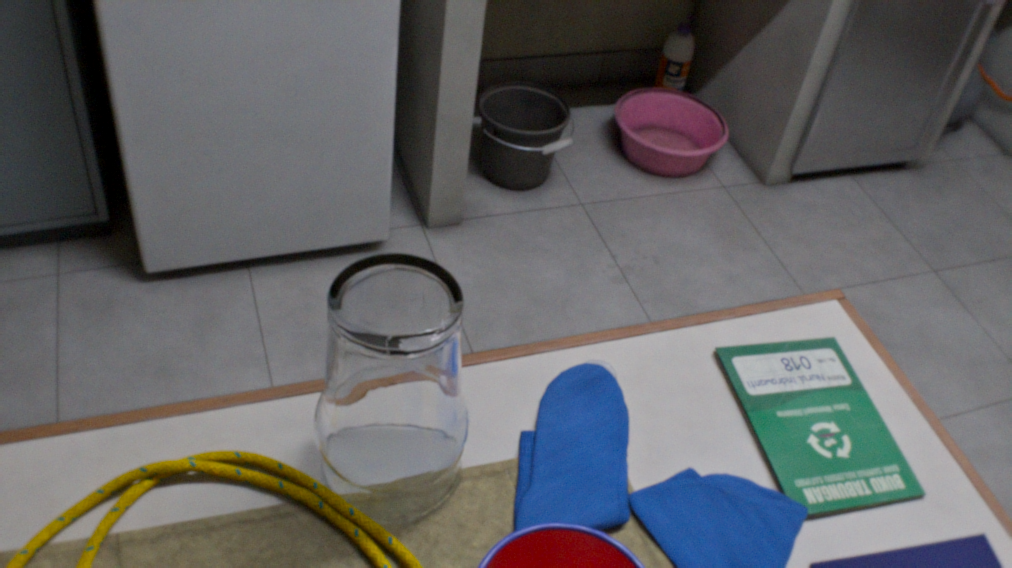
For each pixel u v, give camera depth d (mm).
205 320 1847
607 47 2583
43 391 1673
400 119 2221
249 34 1566
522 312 1962
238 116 1674
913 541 586
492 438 612
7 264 1893
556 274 2058
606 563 460
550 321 1952
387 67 1704
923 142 2437
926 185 2486
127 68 1533
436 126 1922
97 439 574
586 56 2573
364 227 1963
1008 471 1788
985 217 2414
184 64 1565
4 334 1757
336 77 1684
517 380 650
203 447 580
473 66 1845
